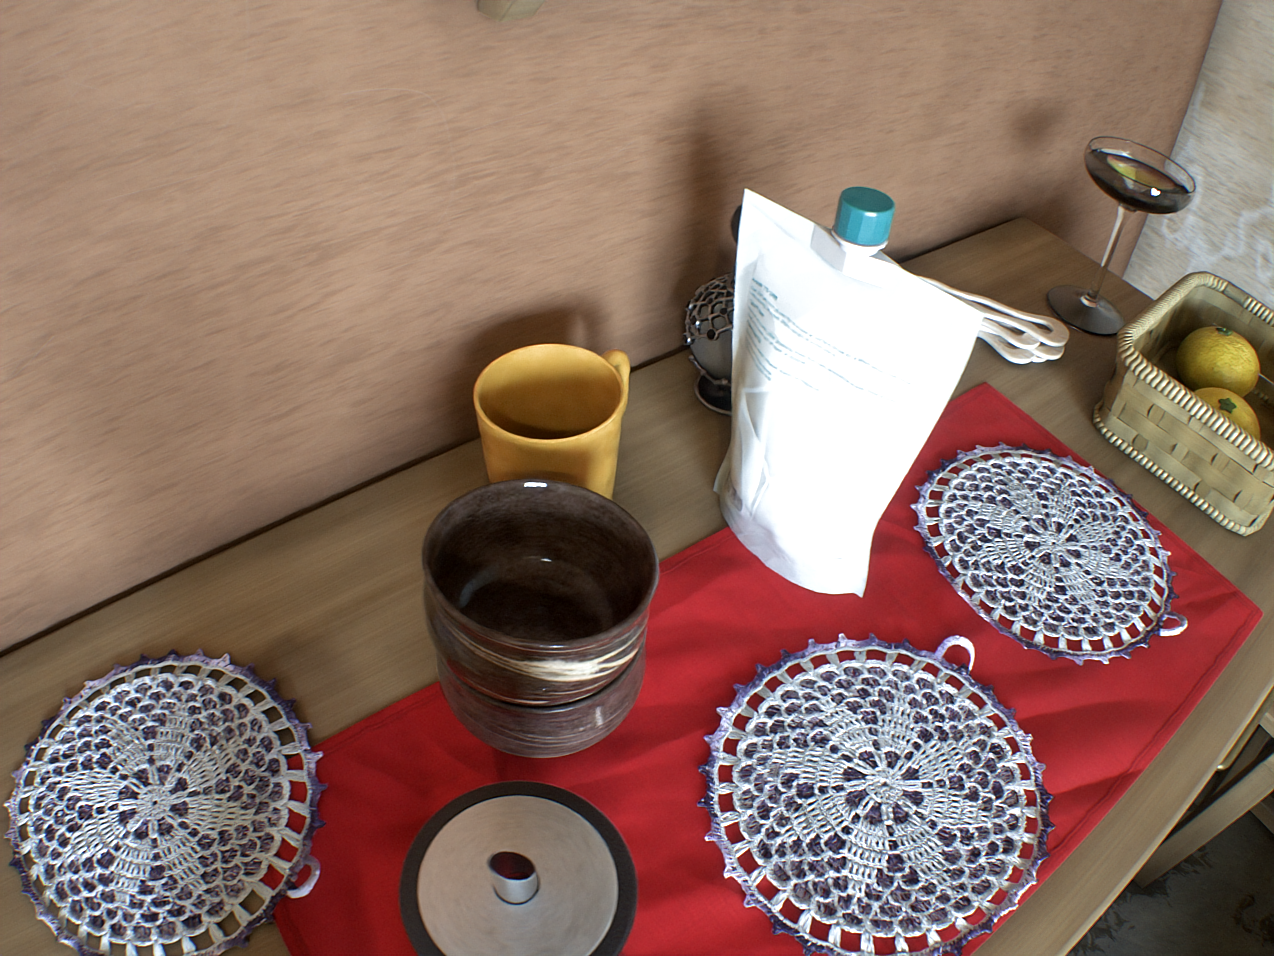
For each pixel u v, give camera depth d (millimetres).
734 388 455
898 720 414
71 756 373
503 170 440
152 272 355
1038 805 383
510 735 369
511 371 472
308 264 405
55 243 315
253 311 402
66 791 359
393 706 412
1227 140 891
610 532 394
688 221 547
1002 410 589
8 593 398
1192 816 954
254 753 386
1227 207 932
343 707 411
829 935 341
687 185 526
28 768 364
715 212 556
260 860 349
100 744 379
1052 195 829
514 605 399
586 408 494
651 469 533
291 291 408
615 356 484
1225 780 1010
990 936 342
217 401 420
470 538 394
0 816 345
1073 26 660
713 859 366
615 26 420
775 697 422
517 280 494
